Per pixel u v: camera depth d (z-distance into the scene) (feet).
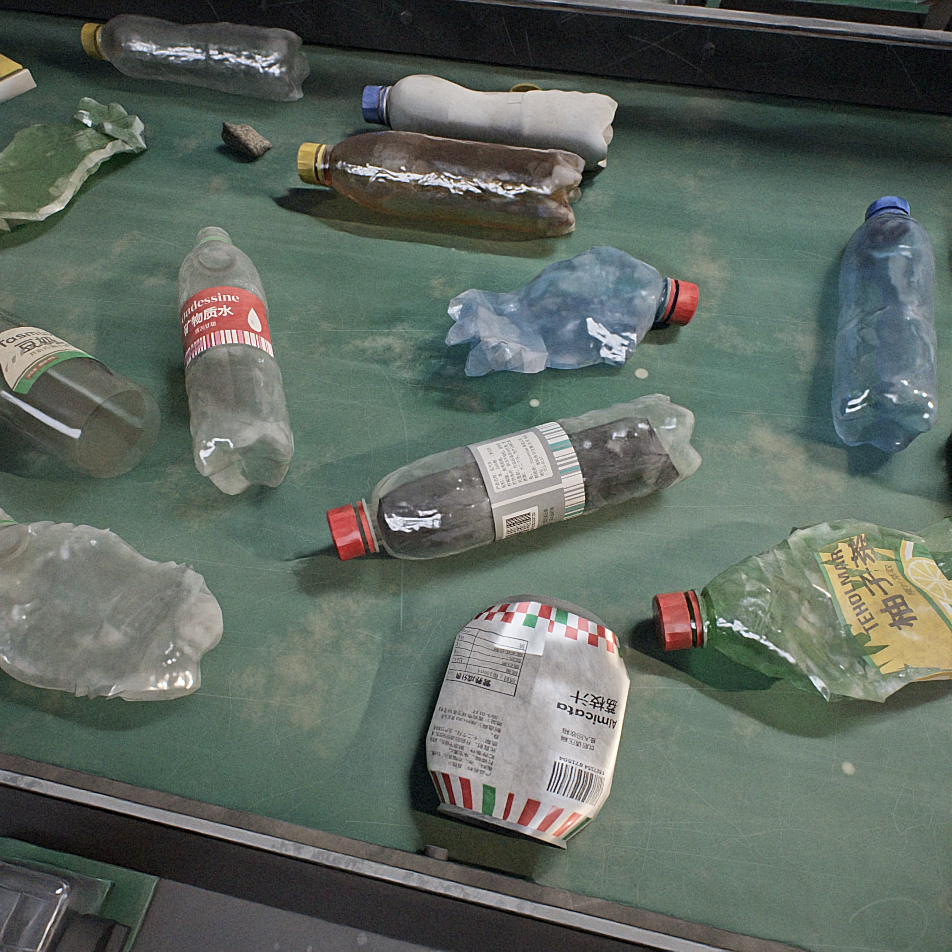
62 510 1.508
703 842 1.169
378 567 1.435
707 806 1.198
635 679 1.312
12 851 1.065
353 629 1.366
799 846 1.165
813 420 1.627
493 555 1.448
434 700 1.293
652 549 1.454
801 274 1.882
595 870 1.148
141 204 2.046
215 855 1.074
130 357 1.736
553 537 1.469
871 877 1.141
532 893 0.961
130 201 2.054
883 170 2.117
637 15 2.220
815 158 2.150
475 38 2.365
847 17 8.141
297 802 1.204
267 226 1.993
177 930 1.024
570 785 1.123
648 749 1.247
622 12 2.228
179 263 1.914
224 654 1.340
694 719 1.274
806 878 1.141
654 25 2.219
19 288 1.865
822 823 1.183
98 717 1.280
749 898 1.127
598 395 1.668
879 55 2.156
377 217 2.012
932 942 1.095
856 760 1.236
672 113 2.279
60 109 2.304
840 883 1.137
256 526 1.486
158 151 2.181
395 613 1.383
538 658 1.237
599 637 1.232
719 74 2.297
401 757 1.241
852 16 8.153
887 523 1.484
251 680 1.314
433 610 1.386
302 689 1.305
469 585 1.413
